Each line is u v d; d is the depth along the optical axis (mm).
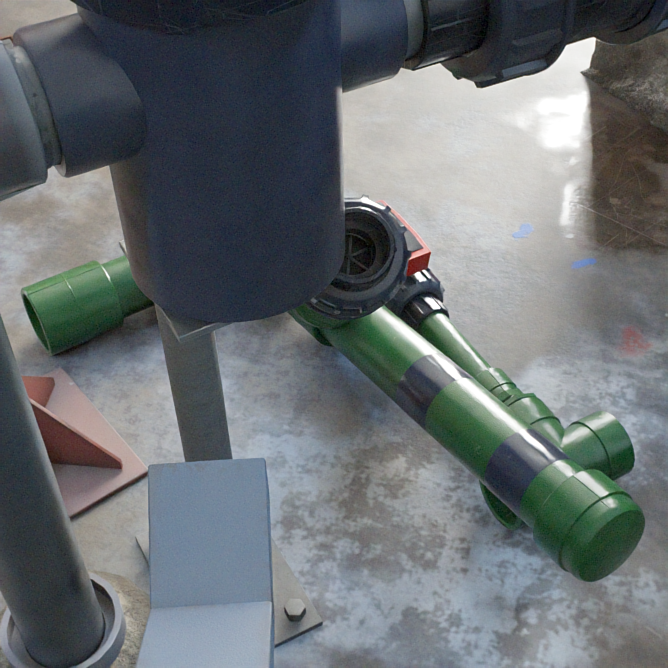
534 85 1402
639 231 1169
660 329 1053
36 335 1058
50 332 1000
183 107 488
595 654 795
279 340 1054
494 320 1068
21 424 603
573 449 869
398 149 1297
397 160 1280
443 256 1144
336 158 560
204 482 381
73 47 482
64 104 478
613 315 1070
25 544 657
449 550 867
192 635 349
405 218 1195
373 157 1286
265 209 535
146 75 481
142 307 1056
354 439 957
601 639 804
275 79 488
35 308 994
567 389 996
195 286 568
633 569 849
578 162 1269
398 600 833
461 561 859
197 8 434
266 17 465
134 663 777
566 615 820
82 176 1271
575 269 1124
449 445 837
